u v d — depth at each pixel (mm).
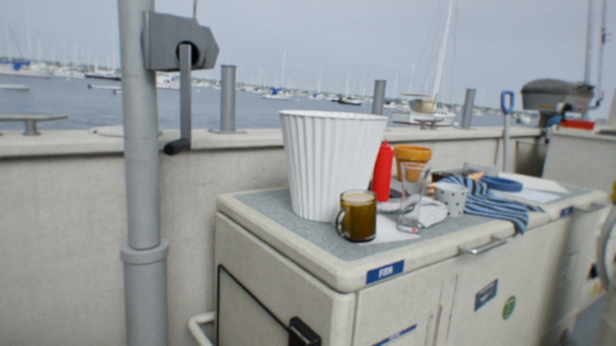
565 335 1544
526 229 1093
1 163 906
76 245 1040
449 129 2072
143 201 897
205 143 1163
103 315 1124
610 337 1132
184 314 1282
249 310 995
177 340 1288
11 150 888
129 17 804
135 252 911
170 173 1150
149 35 796
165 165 1136
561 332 1517
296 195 952
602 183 2040
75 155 992
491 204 1161
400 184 1390
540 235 1172
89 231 1052
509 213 1100
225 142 1202
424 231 910
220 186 1258
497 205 1153
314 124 843
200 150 1190
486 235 953
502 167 2382
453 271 902
